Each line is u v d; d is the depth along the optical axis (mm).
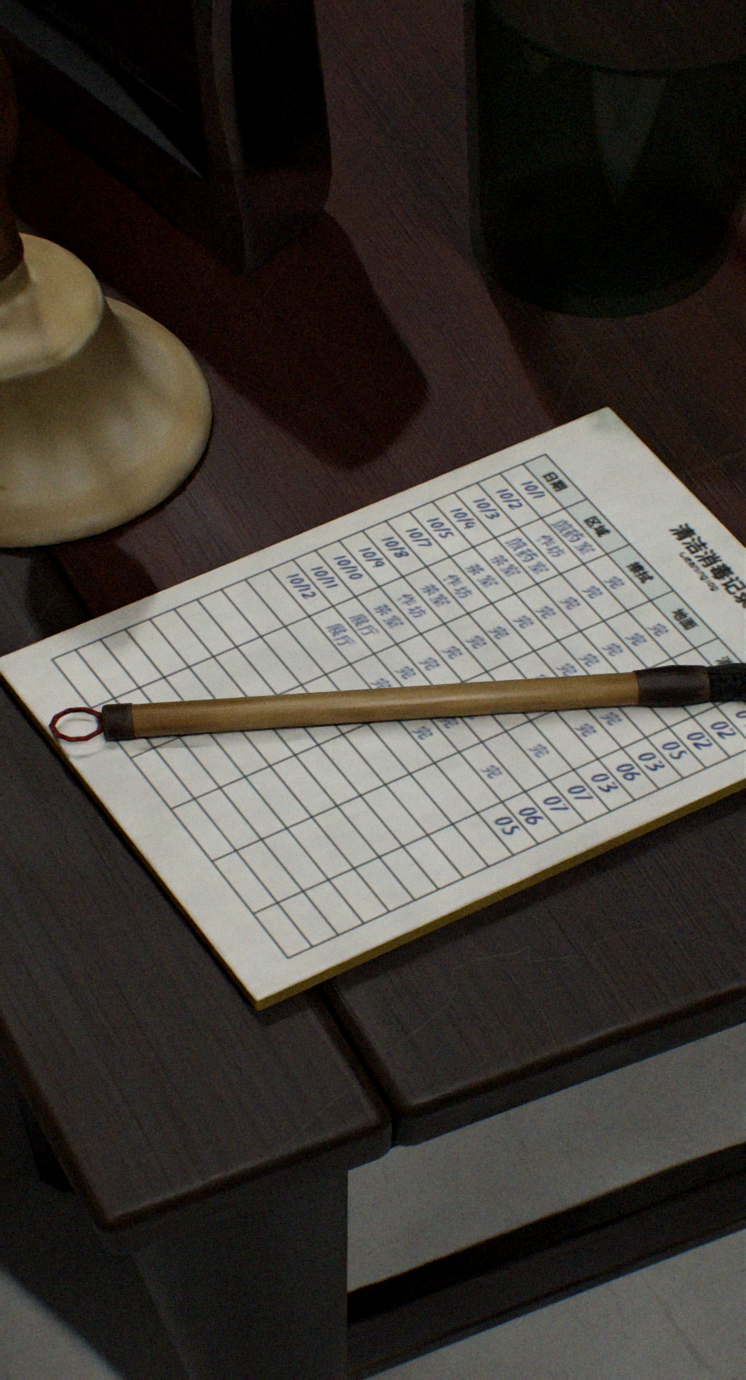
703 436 580
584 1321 1189
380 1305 1192
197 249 605
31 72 604
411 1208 1214
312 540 554
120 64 591
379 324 595
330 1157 504
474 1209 1214
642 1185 1221
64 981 512
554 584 549
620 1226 1038
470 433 580
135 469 562
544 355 591
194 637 542
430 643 542
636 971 514
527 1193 1218
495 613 546
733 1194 1045
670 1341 1185
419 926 510
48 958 515
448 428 581
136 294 599
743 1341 1186
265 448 578
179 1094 501
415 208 612
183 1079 502
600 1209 1215
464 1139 1231
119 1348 1181
